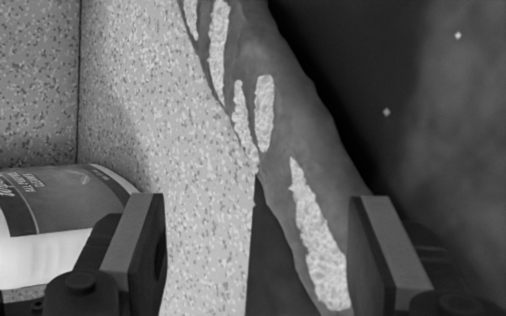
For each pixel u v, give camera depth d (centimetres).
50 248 34.9
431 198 22.0
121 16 41.1
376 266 10.0
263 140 25.7
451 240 21.4
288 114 24.8
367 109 24.2
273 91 25.5
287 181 24.6
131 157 40.8
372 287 10.3
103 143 44.2
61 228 35.3
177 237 36.6
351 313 21.9
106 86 43.4
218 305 33.4
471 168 20.7
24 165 46.1
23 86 45.1
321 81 26.1
